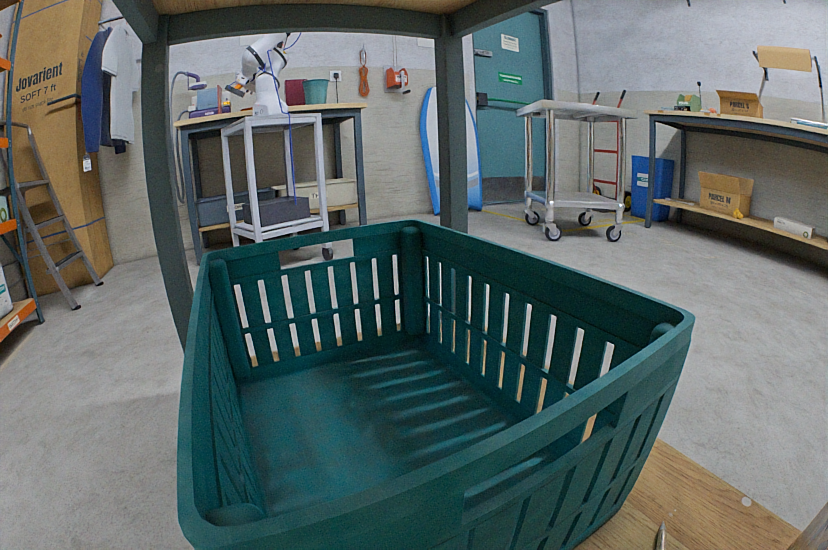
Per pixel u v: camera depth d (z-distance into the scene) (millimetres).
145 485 491
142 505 447
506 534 165
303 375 555
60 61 1164
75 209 1523
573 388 344
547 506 176
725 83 1914
